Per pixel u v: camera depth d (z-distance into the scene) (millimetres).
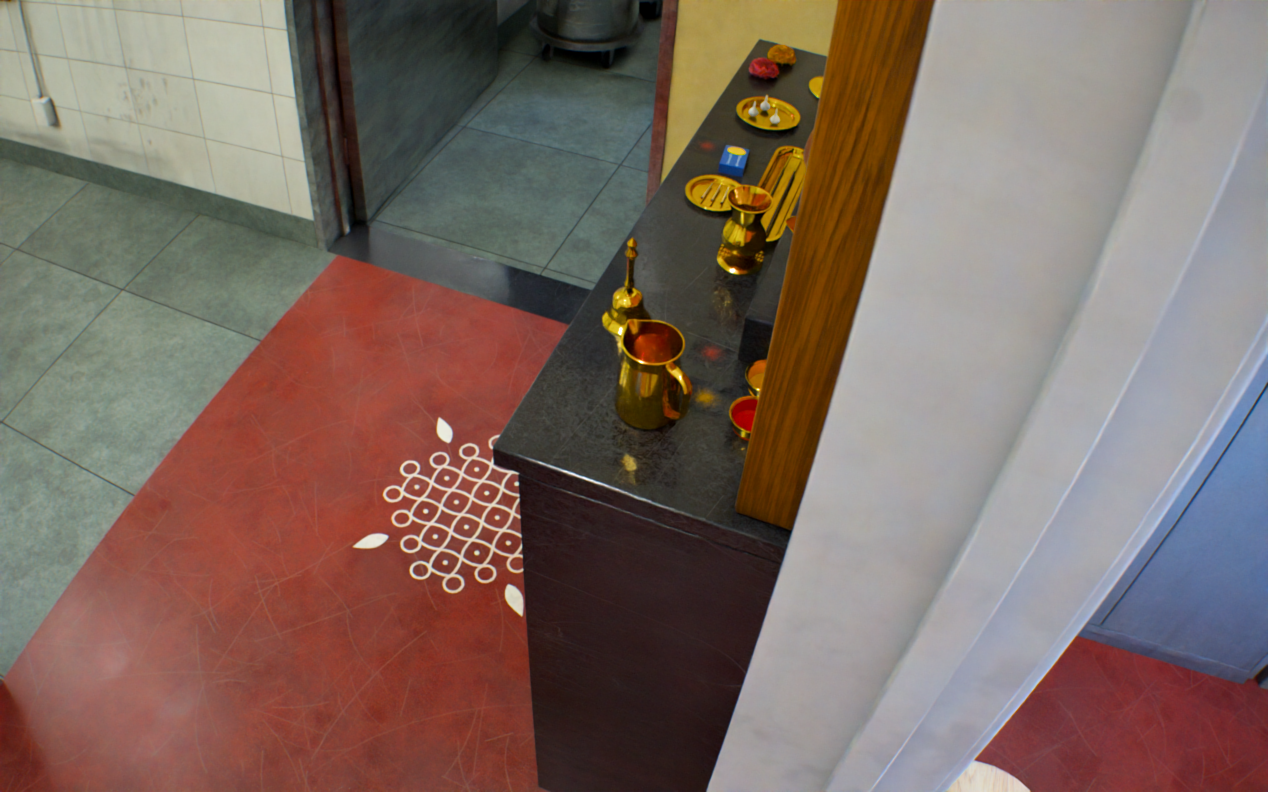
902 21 599
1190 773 1780
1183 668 1963
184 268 2624
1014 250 329
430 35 2800
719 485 1029
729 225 1230
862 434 416
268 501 2110
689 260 1272
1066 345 336
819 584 497
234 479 2142
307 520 2087
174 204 2812
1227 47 237
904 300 361
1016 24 273
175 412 2260
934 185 324
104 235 2712
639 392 1033
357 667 1860
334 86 2450
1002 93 291
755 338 1121
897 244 346
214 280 2595
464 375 2417
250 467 2170
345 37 2352
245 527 2057
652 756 1446
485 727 1803
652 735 1392
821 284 772
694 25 1864
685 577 1078
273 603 1936
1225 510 1617
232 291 2569
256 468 2169
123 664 1788
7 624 1799
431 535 2092
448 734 1784
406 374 2405
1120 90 273
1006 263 333
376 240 2749
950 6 277
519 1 3596
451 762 1746
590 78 3453
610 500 1029
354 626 1923
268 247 2704
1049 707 1895
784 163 1446
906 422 402
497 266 2702
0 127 2888
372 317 2533
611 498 1026
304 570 2000
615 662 1271
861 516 451
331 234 2699
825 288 774
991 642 482
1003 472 392
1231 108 249
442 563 2047
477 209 2873
